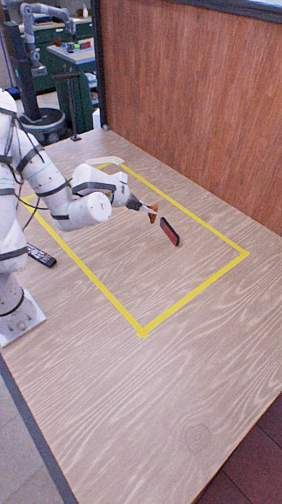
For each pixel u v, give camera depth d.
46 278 1.249
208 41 1.256
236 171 1.461
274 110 1.176
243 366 1.008
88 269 1.284
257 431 1.610
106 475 0.803
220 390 0.955
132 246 1.381
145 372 0.991
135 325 1.107
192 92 1.444
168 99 1.588
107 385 0.961
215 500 1.414
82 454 0.835
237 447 1.560
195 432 0.875
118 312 1.143
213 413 0.910
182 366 1.006
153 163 1.868
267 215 1.440
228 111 1.339
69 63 3.257
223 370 0.998
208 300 1.186
